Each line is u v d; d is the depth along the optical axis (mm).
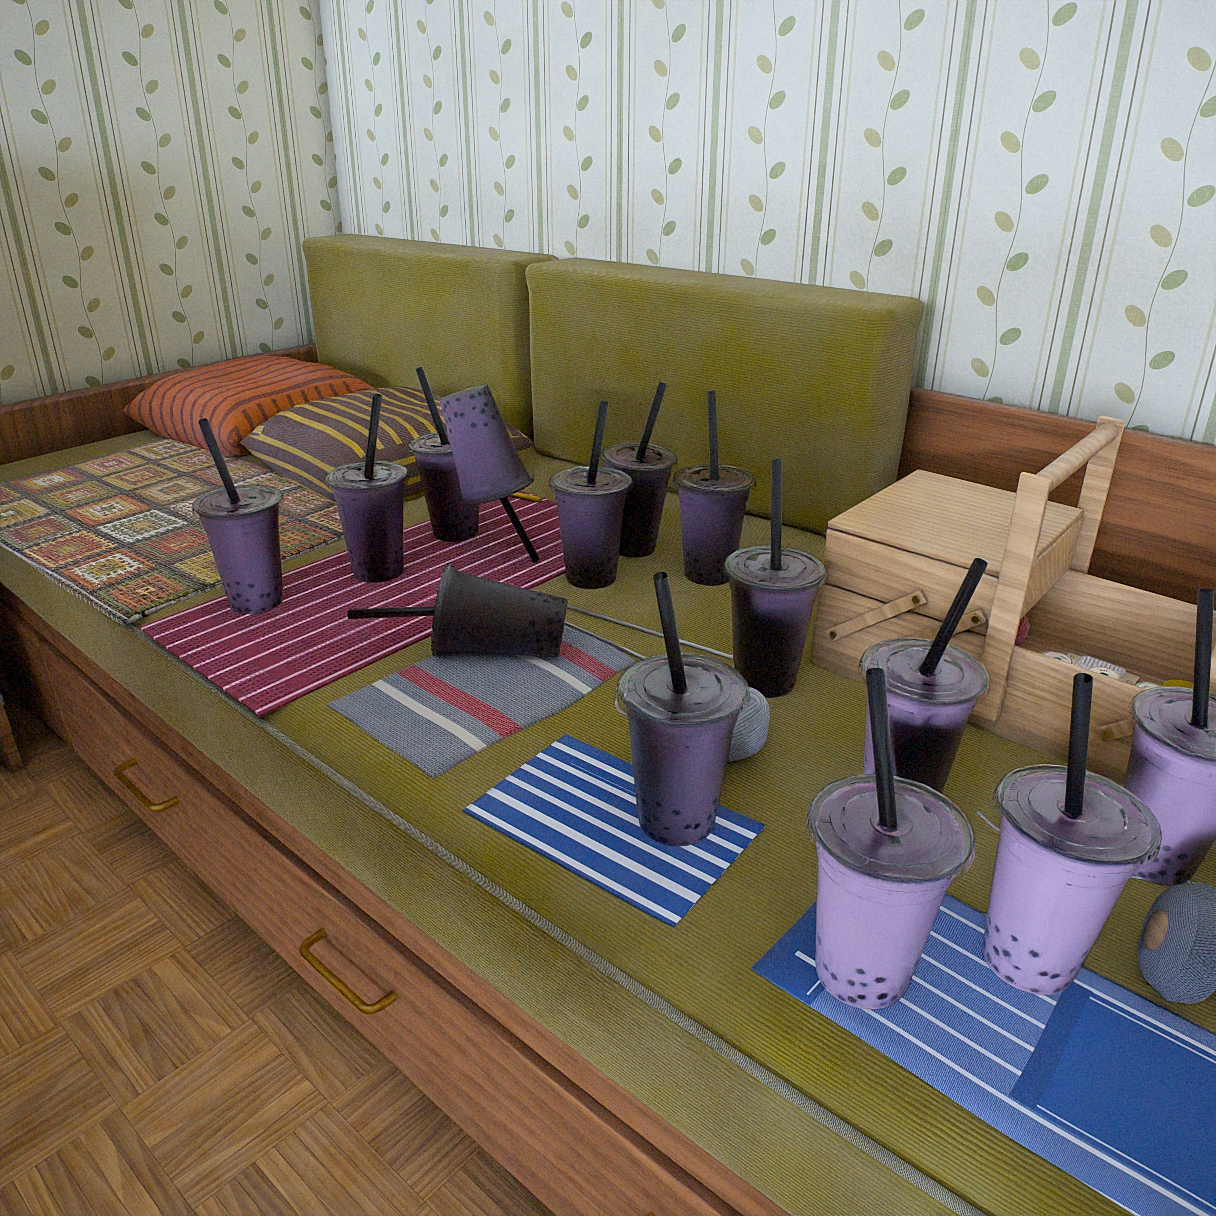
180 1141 920
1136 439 1034
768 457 1221
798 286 1189
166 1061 1003
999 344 1137
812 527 1212
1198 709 614
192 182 1661
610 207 1454
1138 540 1070
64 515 1268
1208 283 965
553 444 1476
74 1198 861
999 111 1041
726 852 684
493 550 1166
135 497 1330
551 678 899
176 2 1538
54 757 1498
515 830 705
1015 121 1034
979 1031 543
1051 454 1103
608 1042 636
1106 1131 483
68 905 1208
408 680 894
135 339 1673
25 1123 929
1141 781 632
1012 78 1019
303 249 1744
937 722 657
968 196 1098
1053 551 837
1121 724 733
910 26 1070
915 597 816
